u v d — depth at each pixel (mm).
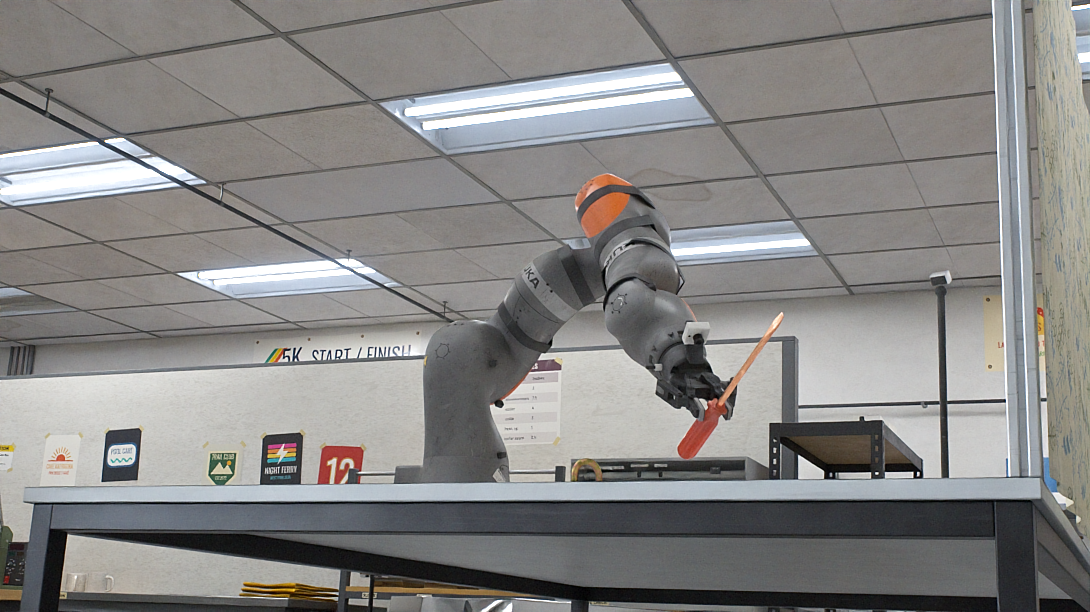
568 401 5294
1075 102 2175
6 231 7107
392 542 2218
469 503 1539
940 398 3164
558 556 2366
